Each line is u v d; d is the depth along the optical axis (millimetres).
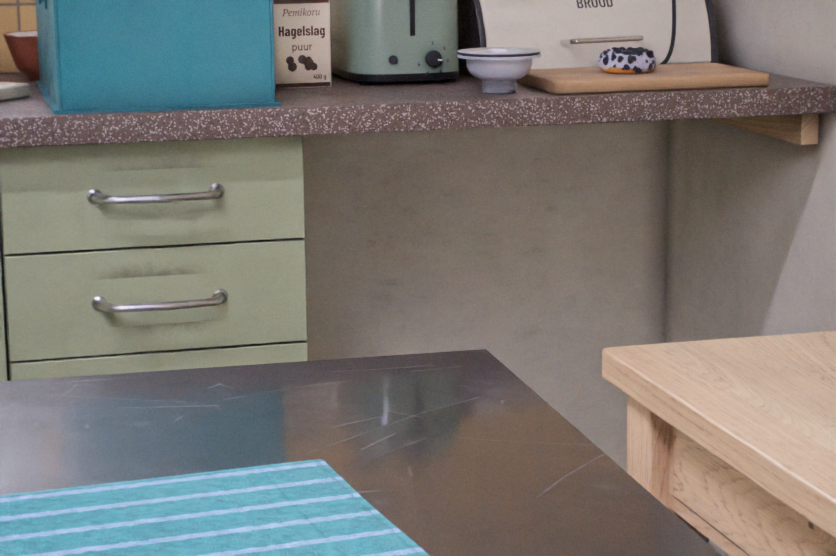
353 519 1379
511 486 1466
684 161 3175
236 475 1487
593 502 1425
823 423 1526
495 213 3187
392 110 2461
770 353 1758
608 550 1321
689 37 2846
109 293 2451
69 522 1381
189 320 2486
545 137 3183
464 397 1727
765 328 2904
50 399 1735
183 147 2439
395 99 2511
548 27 2793
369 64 2685
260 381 1791
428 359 1870
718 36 3009
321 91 2623
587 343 3278
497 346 3235
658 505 1417
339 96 2555
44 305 2432
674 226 3235
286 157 2477
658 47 2834
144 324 2471
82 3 2363
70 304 2441
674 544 1332
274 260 2500
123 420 1663
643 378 1682
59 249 2423
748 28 2898
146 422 1655
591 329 3275
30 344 2438
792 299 2807
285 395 1740
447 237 3173
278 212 2489
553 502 1426
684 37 2844
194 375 1817
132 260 2451
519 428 1625
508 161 3175
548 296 3242
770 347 1781
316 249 3117
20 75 2895
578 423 3304
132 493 1446
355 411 1683
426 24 2688
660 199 3261
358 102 2478
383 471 1507
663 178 3255
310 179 3091
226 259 2483
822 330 2718
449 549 1326
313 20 2654
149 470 1517
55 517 1392
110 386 1779
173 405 1710
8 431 1633
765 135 2862
